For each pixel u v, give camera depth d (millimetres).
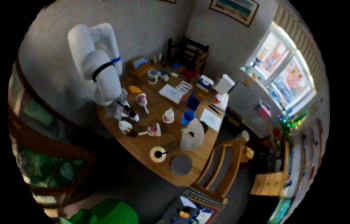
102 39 222
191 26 970
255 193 640
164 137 496
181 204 628
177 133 519
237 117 1538
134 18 405
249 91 1031
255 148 1210
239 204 670
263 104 918
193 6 689
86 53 154
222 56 1060
